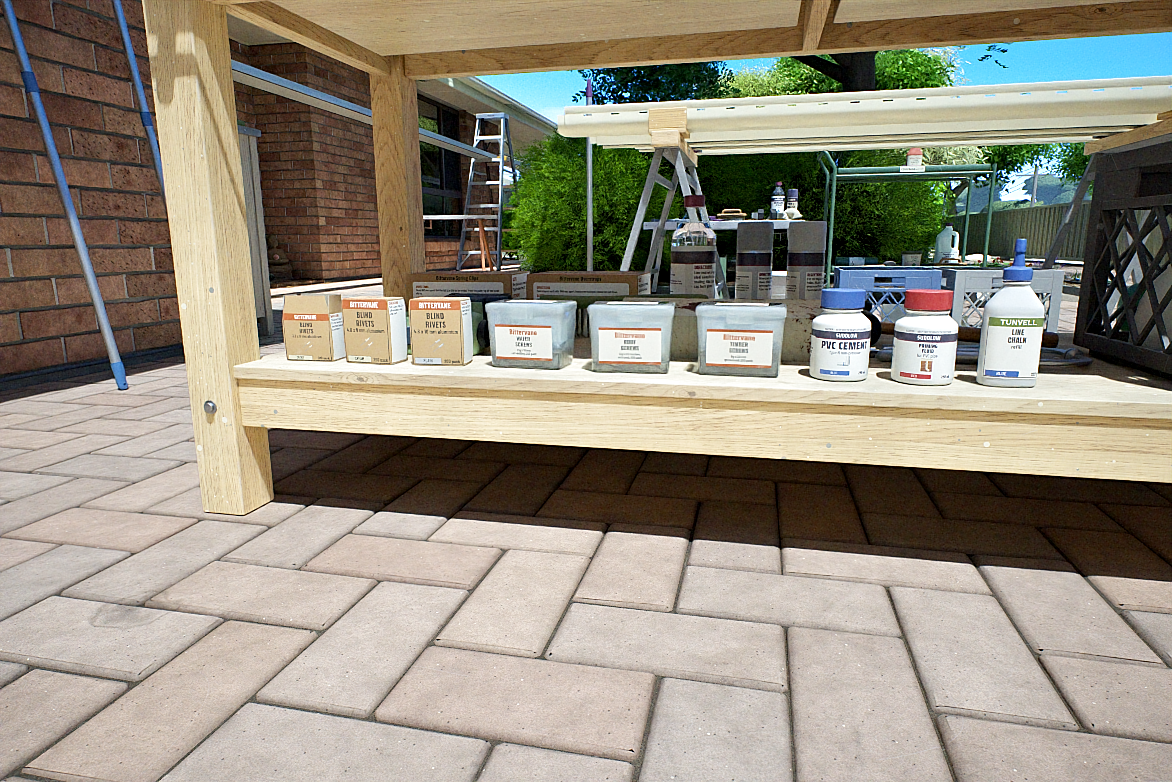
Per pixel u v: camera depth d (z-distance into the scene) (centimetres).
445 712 60.2
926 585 81.9
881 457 82.6
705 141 280.0
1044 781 52.1
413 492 113.0
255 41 662.9
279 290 594.8
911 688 63.0
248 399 101.2
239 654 69.0
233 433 101.1
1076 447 77.6
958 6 106.3
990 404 78.3
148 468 125.9
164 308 245.9
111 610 77.3
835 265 459.5
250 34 640.6
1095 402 75.9
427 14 108.4
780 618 74.8
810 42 121.0
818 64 839.1
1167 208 100.8
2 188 192.2
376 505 107.5
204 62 92.8
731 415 85.7
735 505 106.6
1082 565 86.8
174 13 90.6
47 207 204.4
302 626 74.5
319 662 67.5
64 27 207.6
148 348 240.5
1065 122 241.2
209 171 94.4
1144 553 89.8
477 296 125.5
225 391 100.0
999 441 79.3
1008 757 54.5
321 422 99.1
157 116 94.0
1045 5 106.2
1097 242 101.3
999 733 57.2
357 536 96.3
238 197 99.8
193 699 62.3
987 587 81.5
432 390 94.2
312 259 697.8
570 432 90.9
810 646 69.6
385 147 146.3
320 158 686.7
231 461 102.1
